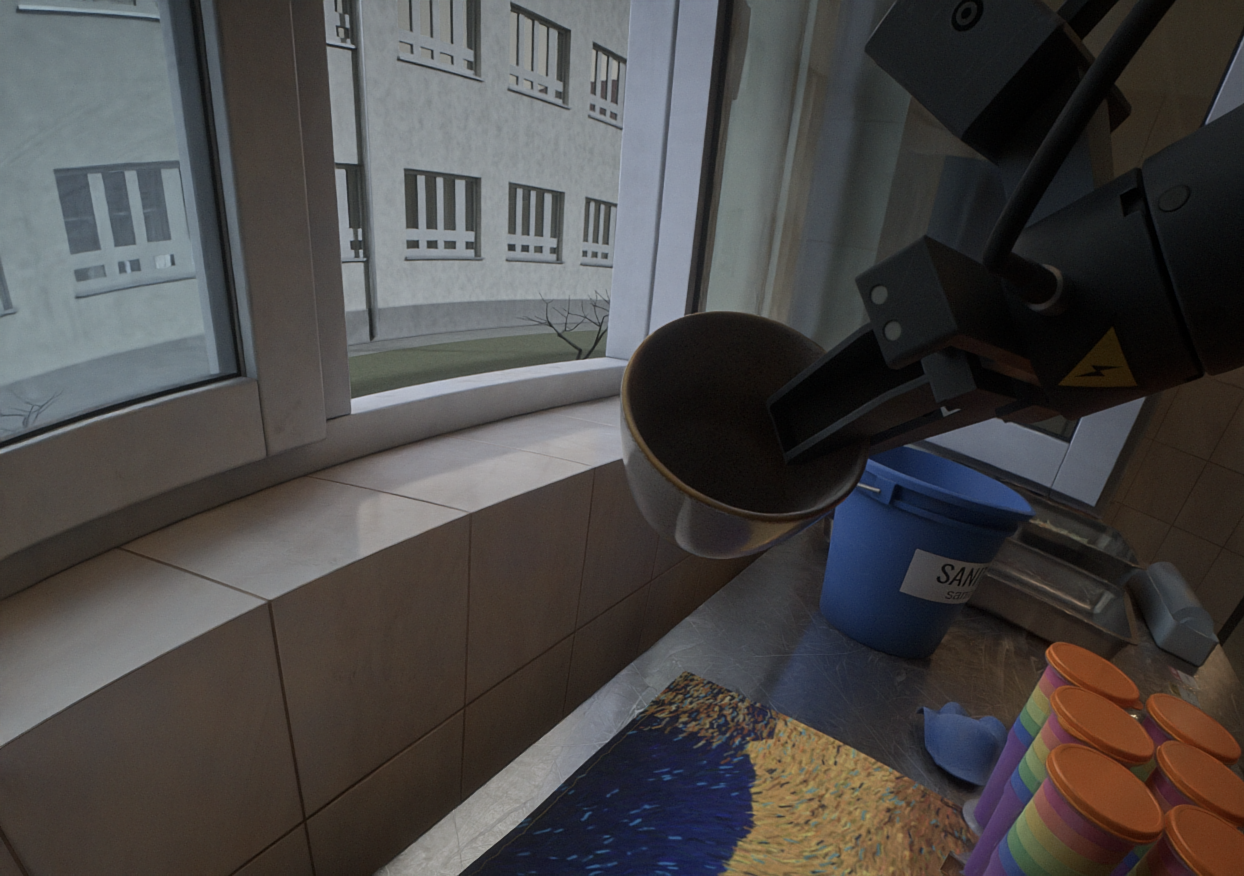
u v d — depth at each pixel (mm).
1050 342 108
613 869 478
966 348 109
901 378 158
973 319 104
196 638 395
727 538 211
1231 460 1322
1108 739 303
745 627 719
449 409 696
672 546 863
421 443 687
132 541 523
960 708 569
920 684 643
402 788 658
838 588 693
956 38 83
